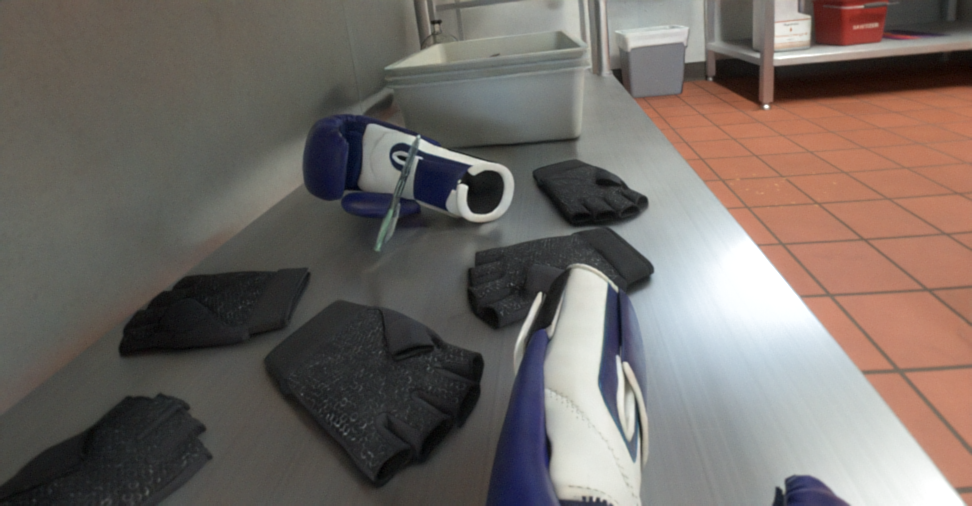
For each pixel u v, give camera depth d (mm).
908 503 176
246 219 638
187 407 279
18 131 358
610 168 613
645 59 1921
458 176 481
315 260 462
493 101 746
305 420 267
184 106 545
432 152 514
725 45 1948
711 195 497
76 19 417
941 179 908
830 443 211
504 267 389
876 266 676
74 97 410
